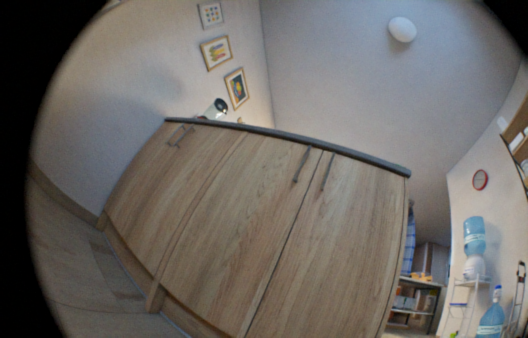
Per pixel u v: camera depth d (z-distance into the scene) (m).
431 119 1.412
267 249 0.459
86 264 0.218
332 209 0.513
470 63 0.565
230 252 0.455
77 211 0.337
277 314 0.371
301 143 0.656
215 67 1.013
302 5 0.876
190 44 0.684
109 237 0.518
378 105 1.645
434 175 2.056
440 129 1.436
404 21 0.621
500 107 0.603
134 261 0.475
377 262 0.427
